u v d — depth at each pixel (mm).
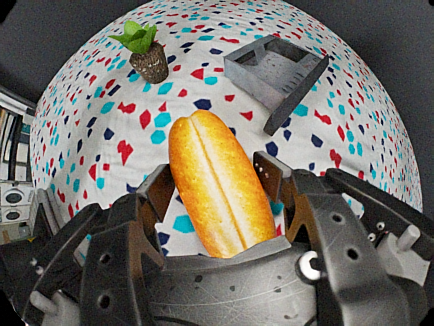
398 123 158
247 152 122
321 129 131
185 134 69
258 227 61
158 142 120
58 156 110
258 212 64
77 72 140
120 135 120
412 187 128
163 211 59
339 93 146
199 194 64
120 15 177
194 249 104
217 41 151
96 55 147
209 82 135
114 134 120
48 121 118
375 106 154
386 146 138
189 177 66
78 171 109
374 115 148
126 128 122
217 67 140
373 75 181
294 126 130
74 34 114
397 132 151
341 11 129
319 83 146
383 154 134
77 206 101
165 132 122
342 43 191
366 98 154
